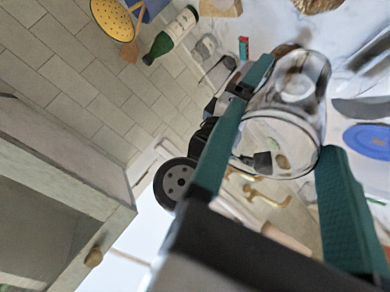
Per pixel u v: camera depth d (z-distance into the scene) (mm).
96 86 564
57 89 522
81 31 520
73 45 518
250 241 67
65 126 549
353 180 120
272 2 393
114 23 359
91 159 477
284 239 982
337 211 113
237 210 947
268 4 402
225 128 116
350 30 342
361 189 118
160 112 674
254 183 998
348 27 340
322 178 138
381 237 985
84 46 530
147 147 683
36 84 499
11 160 275
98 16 348
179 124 720
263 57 296
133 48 567
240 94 247
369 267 86
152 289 53
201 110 752
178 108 704
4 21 447
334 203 117
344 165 128
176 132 721
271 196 1093
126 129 631
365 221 102
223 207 1070
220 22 530
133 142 651
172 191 200
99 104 578
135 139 653
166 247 68
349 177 121
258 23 454
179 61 668
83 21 517
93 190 337
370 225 102
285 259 67
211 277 57
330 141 929
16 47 466
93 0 348
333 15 341
